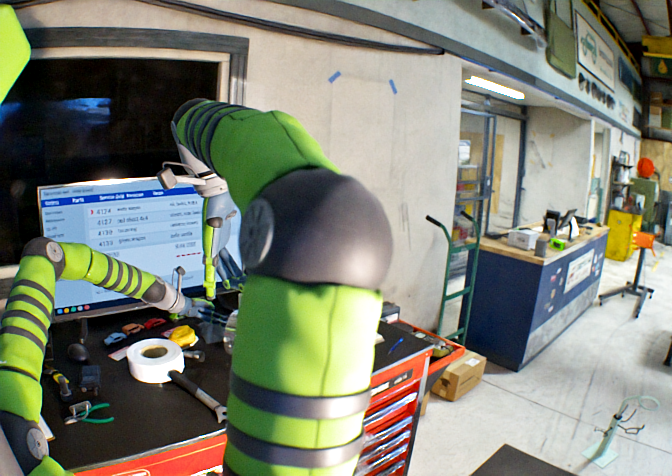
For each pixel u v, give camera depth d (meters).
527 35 3.468
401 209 2.686
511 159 6.271
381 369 1.146
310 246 0.245
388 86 2.417
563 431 2.198
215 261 0.606
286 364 0.241
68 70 3.474
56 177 4.200
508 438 2.210
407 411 1.356
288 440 0.236
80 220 1.122
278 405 0.237
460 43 2.764
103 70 3.774
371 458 1.287
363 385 0.267
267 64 1.891
